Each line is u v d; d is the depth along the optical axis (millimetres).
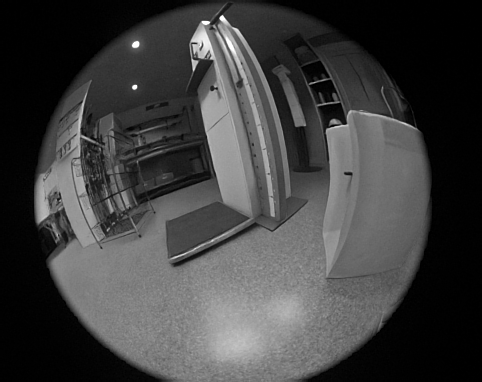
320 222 400
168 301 204
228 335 117
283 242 373
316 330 70
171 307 186
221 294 233
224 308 191
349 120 94
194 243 406
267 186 473
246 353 66
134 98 1199
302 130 1198
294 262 278
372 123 57
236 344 92
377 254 88
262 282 248
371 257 100
